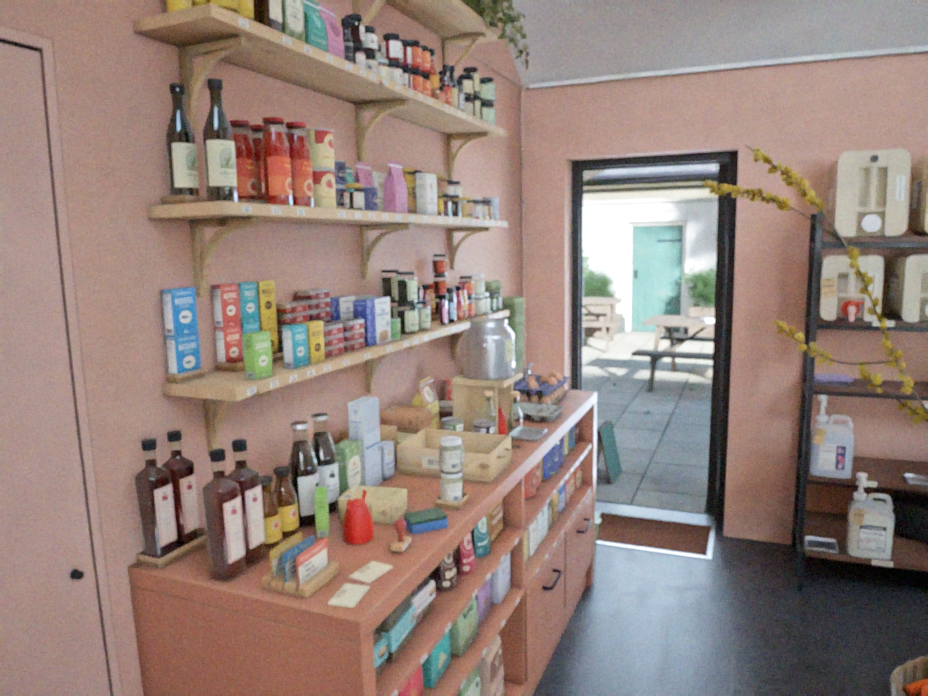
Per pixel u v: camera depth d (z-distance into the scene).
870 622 2.886
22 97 1.227
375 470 1.965
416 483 1.991
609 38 3.459
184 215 1.460
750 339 3.596
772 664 2.624
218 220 1.584
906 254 3.062
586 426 3.162
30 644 1.283
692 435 5.786
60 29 1.287
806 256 3.433
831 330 3.439
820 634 2.814
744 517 3.744
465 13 2.550
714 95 3.485
